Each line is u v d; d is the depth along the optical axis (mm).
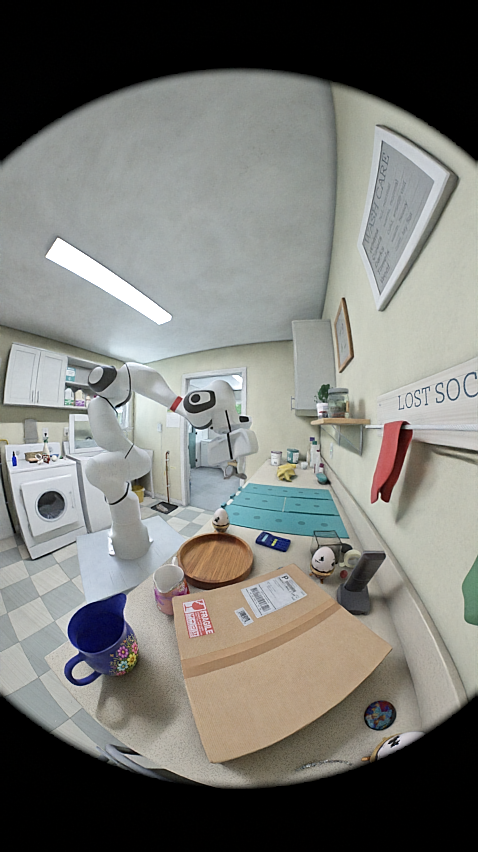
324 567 342
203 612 223
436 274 145
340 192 329
